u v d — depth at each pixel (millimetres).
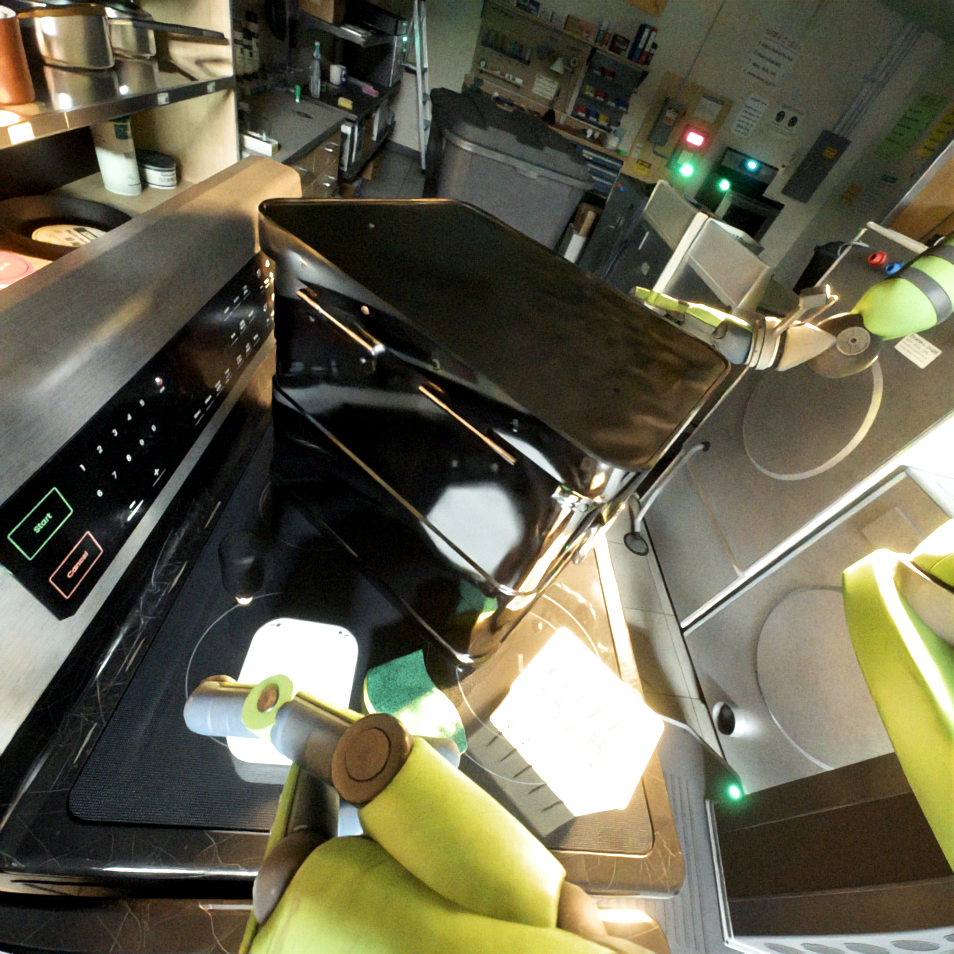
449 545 431
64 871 333
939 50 5163
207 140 1431
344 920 85
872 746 1115
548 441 302
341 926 85
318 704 134
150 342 376
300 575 541
